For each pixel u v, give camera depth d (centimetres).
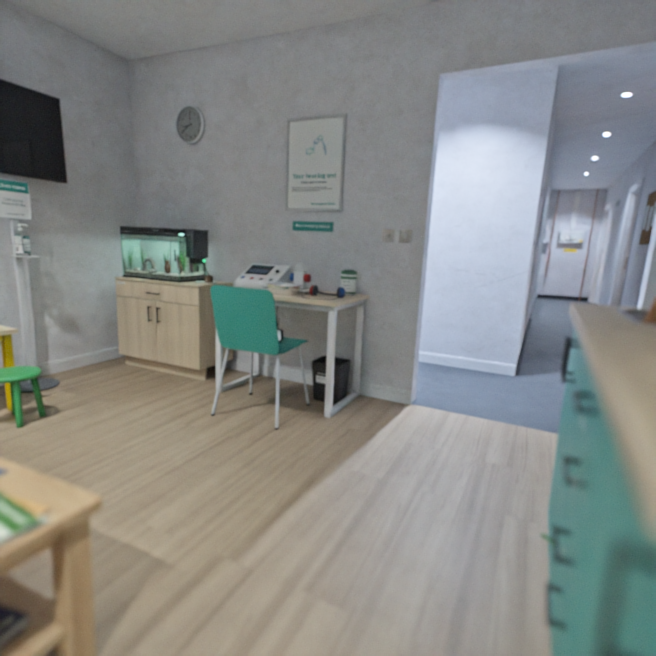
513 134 363.0
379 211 296.9
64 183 335.1
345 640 124.0
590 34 234.3
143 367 366.9
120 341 365.3
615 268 700.5
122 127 372.7
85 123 344.5
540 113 352.9
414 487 202.0
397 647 122.7
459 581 147.3
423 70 271.7
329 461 222.2
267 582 143.0
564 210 1020.6
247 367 365.3
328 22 291.2
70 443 231.4
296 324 339.6
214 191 354.0
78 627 109.7
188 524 169.8
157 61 358.4
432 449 240.6
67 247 342.5
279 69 313.1
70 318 351.3
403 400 308.8
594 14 232.5
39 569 146.2
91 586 111.3
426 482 206.8
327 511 181.1
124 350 364.9
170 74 354.9
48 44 316.0
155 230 335.6
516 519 182.4
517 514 185.8
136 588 139.2
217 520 172.7
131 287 349.9
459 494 198.2
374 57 283.3
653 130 519.3
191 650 119.5
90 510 105.6
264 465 215.6
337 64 294.4
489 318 392.6
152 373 352.6
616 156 657.3
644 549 44.8
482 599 140.6
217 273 365.7
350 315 318.2
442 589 143.6
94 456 218.7
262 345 256.1
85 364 366.1
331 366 270.6
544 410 308.6
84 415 267.0
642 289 247.1
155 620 128.2
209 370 366.7
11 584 121.9
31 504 103.1
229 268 359.5
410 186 285.4
